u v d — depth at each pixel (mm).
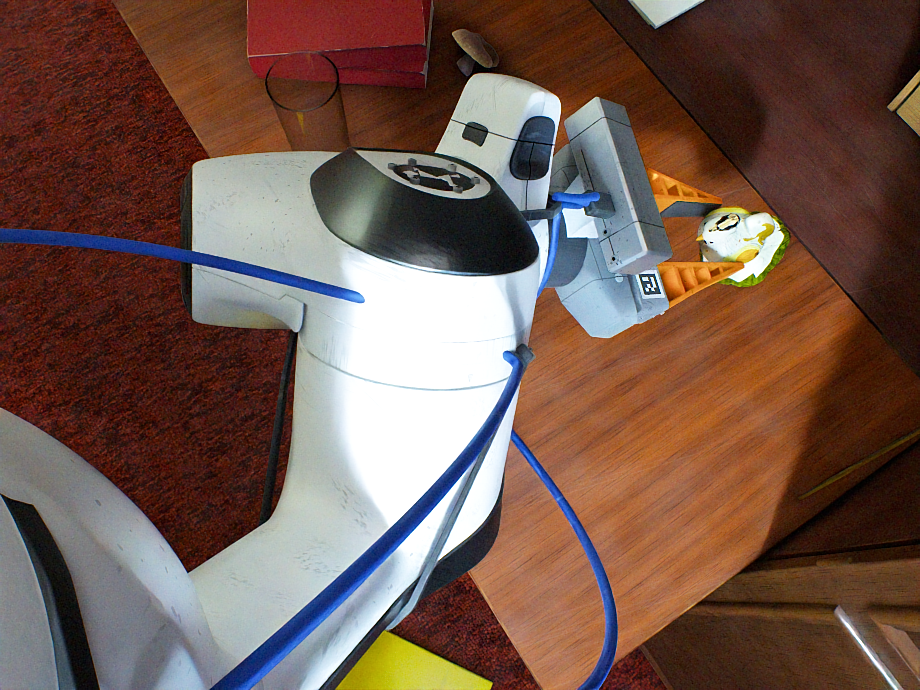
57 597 94
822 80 792
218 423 1440
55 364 1475
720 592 732
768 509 647
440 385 272
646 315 452
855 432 670
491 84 384
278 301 291
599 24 814
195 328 1502
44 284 1530
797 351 694
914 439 668
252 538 270
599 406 675
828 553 536
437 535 296
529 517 643
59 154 1629
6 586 91
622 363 689
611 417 672
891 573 437
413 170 291
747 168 757
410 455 281
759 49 805
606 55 800
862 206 744
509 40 806
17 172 1614
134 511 126
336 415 283
